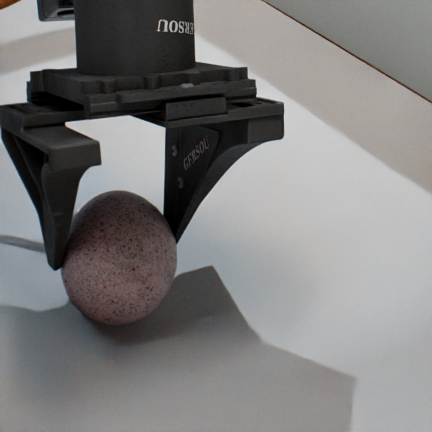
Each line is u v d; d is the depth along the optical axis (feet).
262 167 1.961
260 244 1.736
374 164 2.034
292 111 2.187
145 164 1.913
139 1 1.303
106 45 1.308
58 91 1.357
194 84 1.297
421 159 2.081
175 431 1.353
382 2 2.381
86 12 1.325
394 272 1.723
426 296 1.678
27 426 1.332
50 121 1.336
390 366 1.519
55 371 1.419
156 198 1.817
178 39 1.339
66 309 1.530
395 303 1.650
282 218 1.815
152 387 1.415
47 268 1.607
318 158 2.023
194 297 1.590
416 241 1.814
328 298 1.635
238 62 2.371
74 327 1.498
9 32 2.346
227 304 1.586
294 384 1.456
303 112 2.190
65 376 1.413
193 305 1.573
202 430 1.361
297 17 2.645
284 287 1.643
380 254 1.762
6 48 2.271
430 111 2.284
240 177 1.918
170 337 1.505
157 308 1.557
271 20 2.629
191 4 1.379
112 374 1.426
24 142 1.398
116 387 1.406
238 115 1.300
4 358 1.429
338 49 2.522
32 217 1.720
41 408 1.360
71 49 2.310
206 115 1.280
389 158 2.065
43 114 1.330
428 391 1.486
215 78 1.337
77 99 1.267
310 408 1.421
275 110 1.330
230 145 1.365
